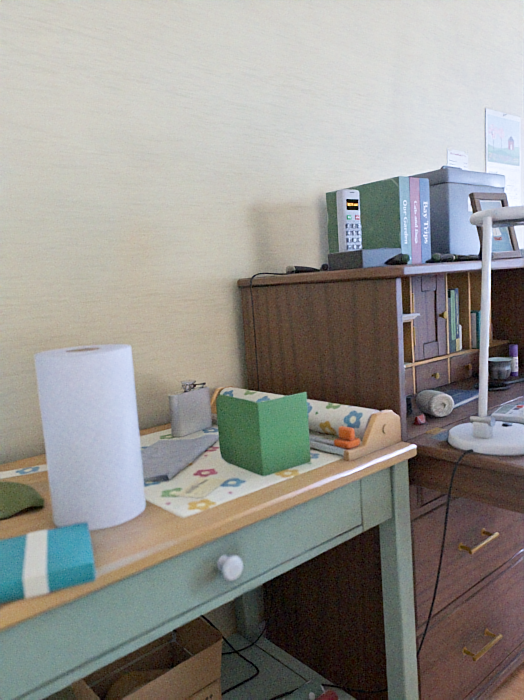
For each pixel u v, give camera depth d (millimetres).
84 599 647
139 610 693
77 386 722
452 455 1031
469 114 2135
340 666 1333
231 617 1511
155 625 709
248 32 1453
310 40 1593
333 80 1660
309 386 1287
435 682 1225
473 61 2132
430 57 1958
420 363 1539
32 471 1016
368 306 1128
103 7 1205
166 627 720
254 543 808
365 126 1761
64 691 1224
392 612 1049
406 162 1903
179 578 728
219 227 1423
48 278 1156
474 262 1202
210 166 1397
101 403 734
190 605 742
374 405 1150
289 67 1548
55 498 757
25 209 1121
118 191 1245
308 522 877
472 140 2158
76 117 1178
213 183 1405
